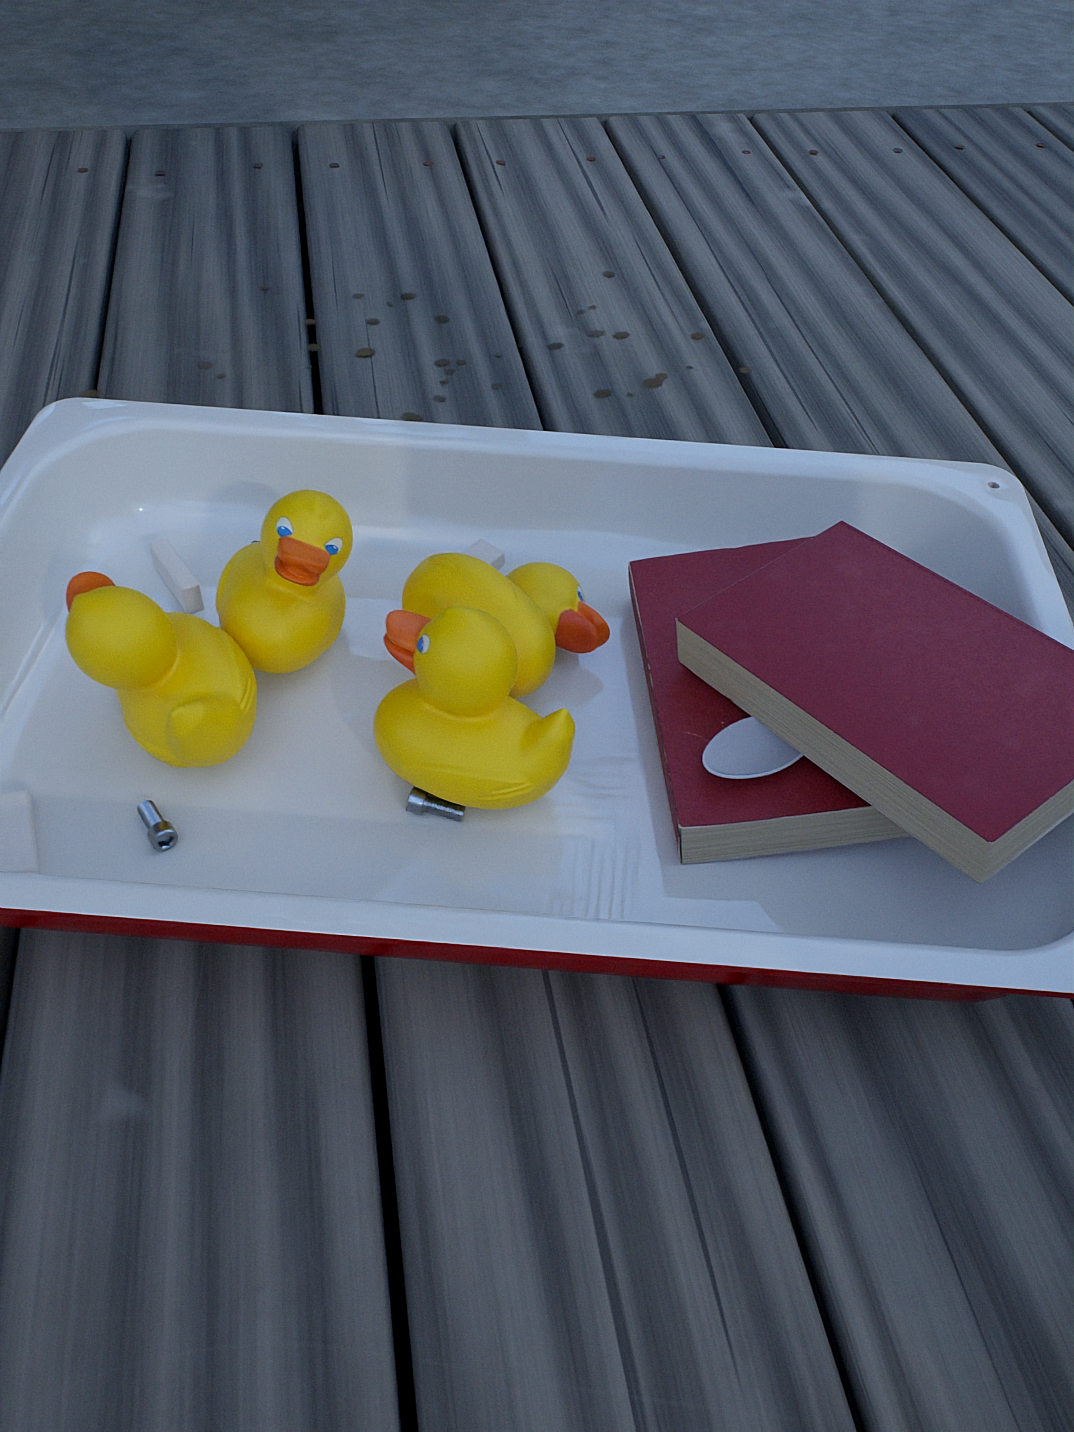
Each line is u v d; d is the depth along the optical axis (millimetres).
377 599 628
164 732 512
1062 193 1036
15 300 835
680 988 481
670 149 1064
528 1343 389
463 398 773
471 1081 450
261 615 543
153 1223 410
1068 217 1002
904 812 467
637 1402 378
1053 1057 467
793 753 512
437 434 629
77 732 555
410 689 519
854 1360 392
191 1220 411
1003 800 444
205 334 815
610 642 612
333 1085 447
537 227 947
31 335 804
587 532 653
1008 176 1056
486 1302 397
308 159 1019
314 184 985
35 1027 458
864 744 472
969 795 448
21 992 468
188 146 1028
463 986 478
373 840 519
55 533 612
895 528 640
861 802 497
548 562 652
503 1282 401
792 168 1056
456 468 635
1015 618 515
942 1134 443
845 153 1076
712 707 542
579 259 913
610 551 654
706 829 499
